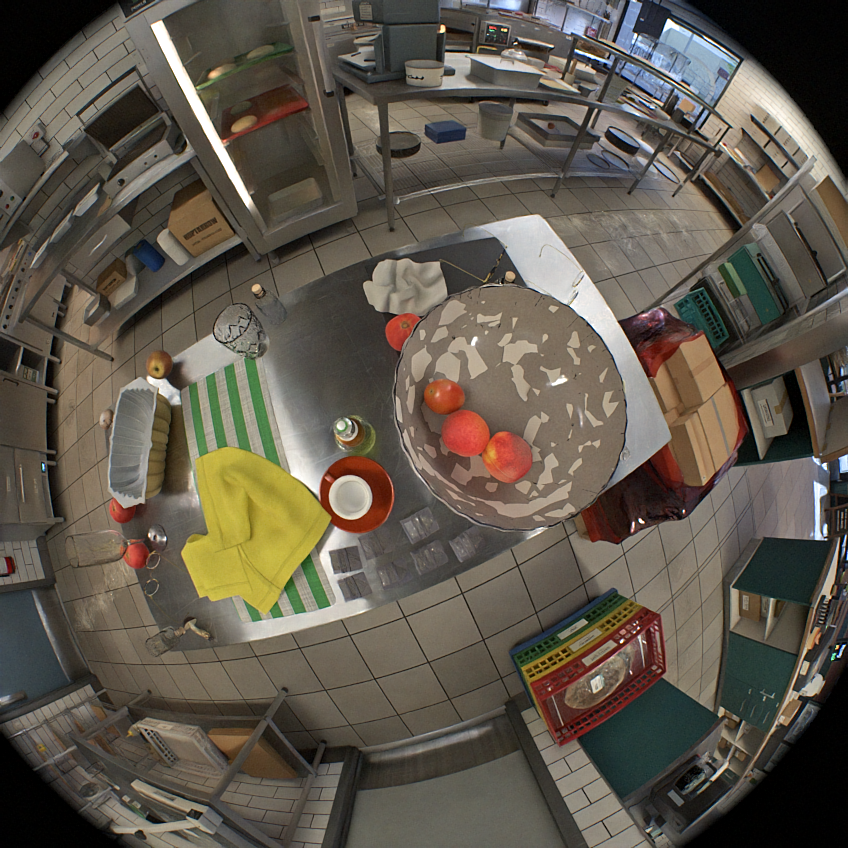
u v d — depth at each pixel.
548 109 2.038
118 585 1.234
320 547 0.441
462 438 0.375
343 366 0.493
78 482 1.365
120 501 0.385
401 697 1.133
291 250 1.598
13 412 0.932
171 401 0.492
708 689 0.900
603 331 0.497
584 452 0.391
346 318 0.509
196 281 1.596
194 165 0.792
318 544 0.442
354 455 0.466
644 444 0.455
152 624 1.193
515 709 1.013
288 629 0.414
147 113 0.523
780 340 0.579
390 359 0.493
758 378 0.724
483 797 0.551
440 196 1.657
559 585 1.224
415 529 0.435
